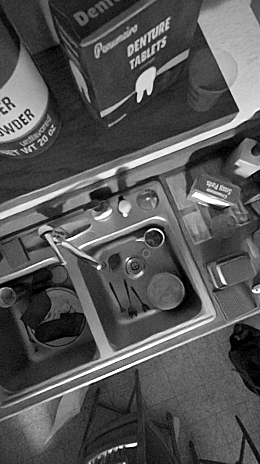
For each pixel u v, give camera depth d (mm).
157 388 1526
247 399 1522
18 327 821
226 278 568
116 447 950
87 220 675
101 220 656
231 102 204
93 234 684
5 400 648
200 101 204
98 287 792
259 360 1248
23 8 173
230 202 583
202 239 685
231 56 322
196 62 207
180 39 160
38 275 842
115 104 176
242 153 575
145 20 127
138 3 119
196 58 207
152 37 141
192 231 687
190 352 1544
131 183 676
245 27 280
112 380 1529
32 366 777
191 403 1520
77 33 118
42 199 570
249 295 665
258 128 641
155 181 695
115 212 689
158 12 128
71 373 654
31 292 848
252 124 609
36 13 179
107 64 137
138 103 196
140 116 203
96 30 118
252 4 244
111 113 183
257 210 637
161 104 204
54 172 199
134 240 862
